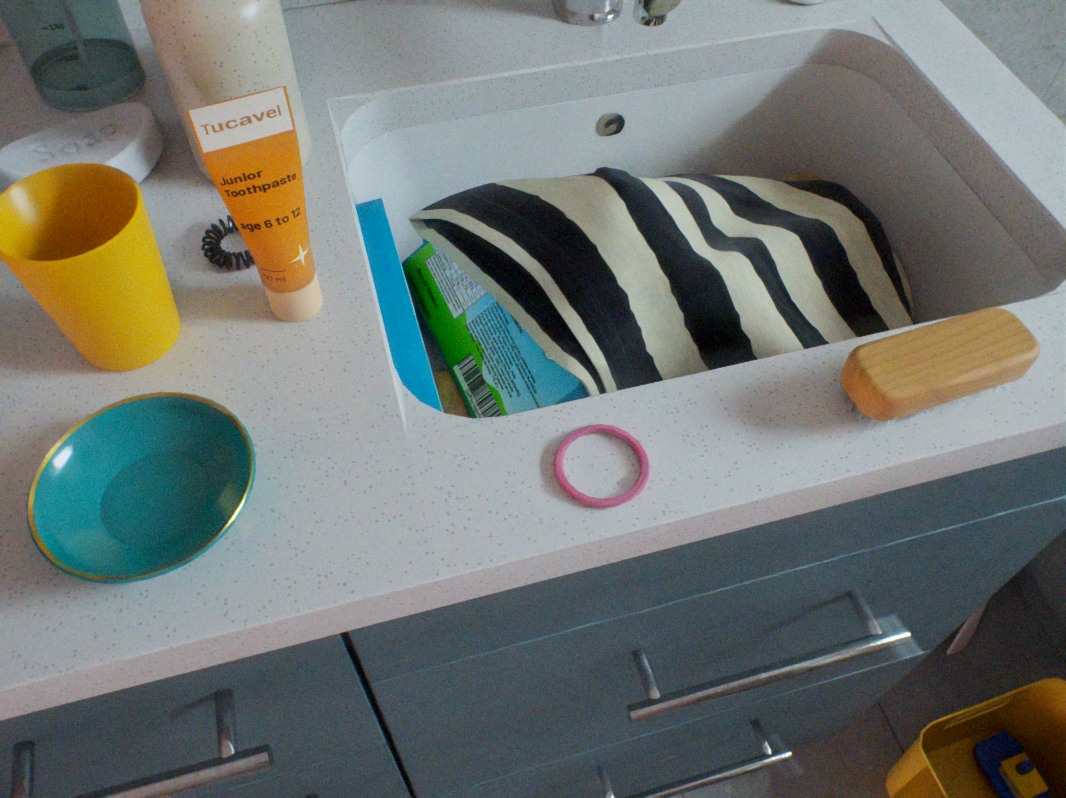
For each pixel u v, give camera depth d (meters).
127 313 0.409
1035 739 1.124
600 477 0.411
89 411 0.428
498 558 0.386
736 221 0.611
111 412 0.405
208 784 0.424
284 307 0.454
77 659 0.357
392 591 0.377
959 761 1.150
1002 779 1.112
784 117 0.693
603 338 0.523
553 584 0.460
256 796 0.611
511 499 0.404
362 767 0.627
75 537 0.376
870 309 0.598
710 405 0.437
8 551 0.384
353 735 0.565
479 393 0.553
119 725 0.449
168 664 0.372
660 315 0.541
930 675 1.219
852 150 0.690
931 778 0.994
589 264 0.524
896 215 0.656
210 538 0.371
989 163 0.562
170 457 0.408
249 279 0.481
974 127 0.572
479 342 0.557
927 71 0.608
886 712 1.188
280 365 0.447
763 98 0.675
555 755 0.758
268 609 0.370
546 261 0.535
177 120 0.561
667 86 0.644
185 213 0.511
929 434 0.429
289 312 0.457
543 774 0.803
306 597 0.374
